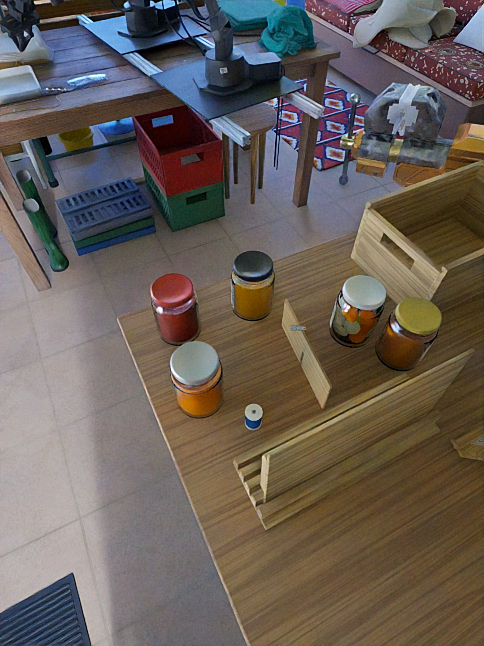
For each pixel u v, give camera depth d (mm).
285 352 696
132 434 1436
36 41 1546
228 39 1273
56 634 1088
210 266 1945
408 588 491
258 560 508
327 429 422
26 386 1550
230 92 1312
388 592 488
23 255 1673
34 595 1144
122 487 1327
